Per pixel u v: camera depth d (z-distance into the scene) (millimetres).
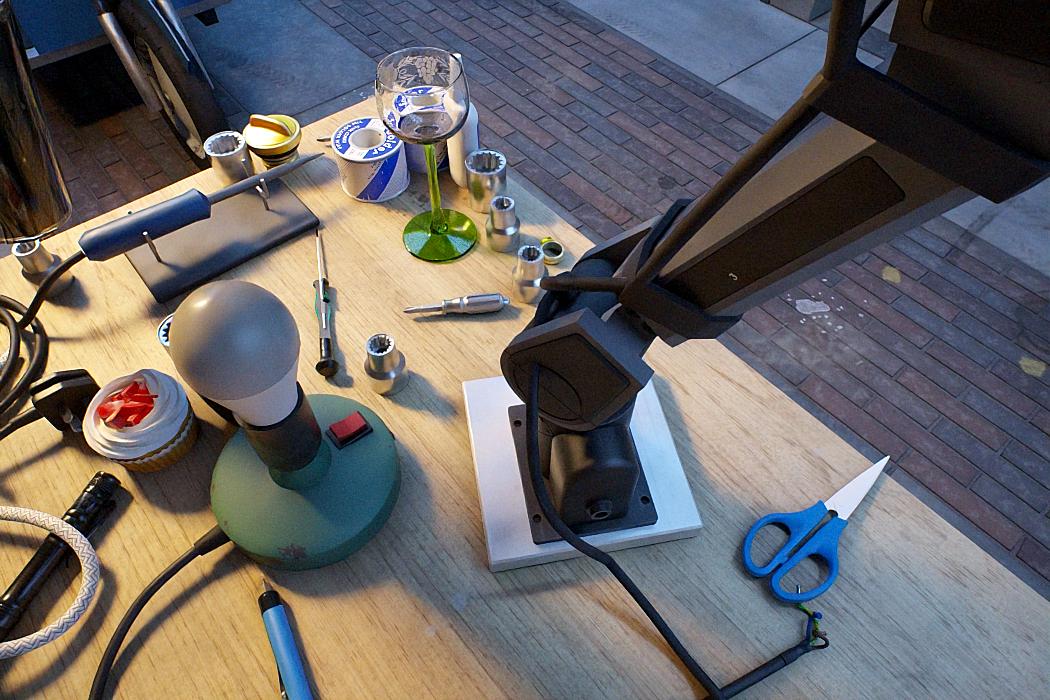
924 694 395
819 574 436
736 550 445
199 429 495
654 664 403
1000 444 1408
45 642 396
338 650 407
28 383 513
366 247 606
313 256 599
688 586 431
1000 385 1493
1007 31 142
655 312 280
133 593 426
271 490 431
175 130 1868
